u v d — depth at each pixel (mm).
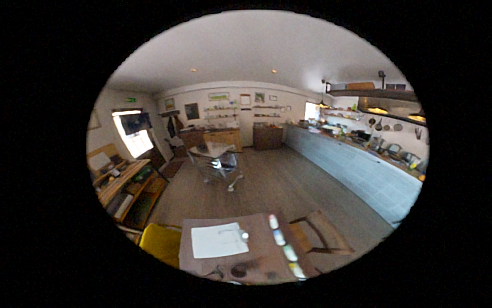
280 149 2769
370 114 1275
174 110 1607
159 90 979
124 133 513
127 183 421
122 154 487
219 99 1872
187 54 344
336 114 2522
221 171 887
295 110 2630
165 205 679
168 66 414
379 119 1048
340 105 2202
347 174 1082
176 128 1736
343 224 438
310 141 2022
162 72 474
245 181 1458
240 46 409
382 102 623
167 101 1380
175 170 1543
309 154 2117
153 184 791
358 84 597
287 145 3098
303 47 348
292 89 2068
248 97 2048
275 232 262
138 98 644
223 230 268
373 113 1166
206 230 247
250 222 339
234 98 1974
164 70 454
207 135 1939
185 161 1971
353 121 1932
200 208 824
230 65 847
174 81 894
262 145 2550
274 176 1584
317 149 1830
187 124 1957
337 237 133
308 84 1546
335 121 2669
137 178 530
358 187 817
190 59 458
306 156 2240
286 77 1343
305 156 2280
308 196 1054
